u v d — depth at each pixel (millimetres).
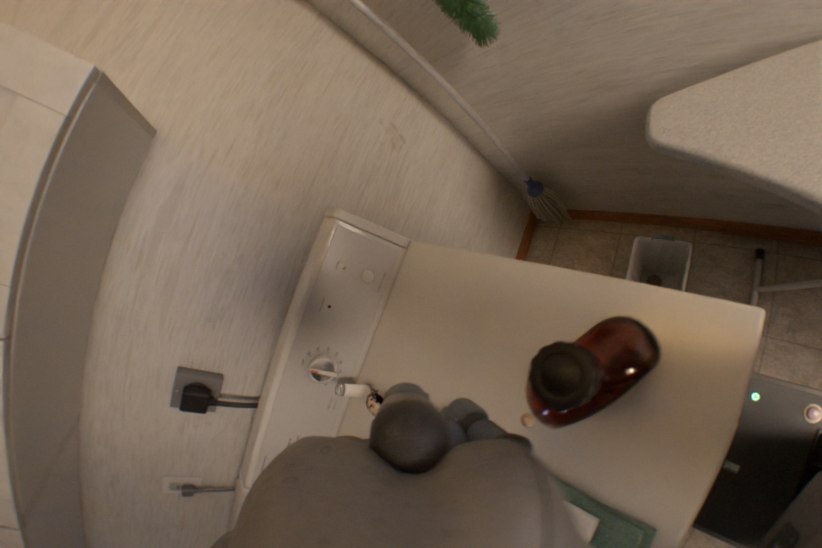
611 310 265
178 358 513
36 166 153
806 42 171
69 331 297
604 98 539
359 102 696
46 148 157
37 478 182
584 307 289
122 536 392
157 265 466
